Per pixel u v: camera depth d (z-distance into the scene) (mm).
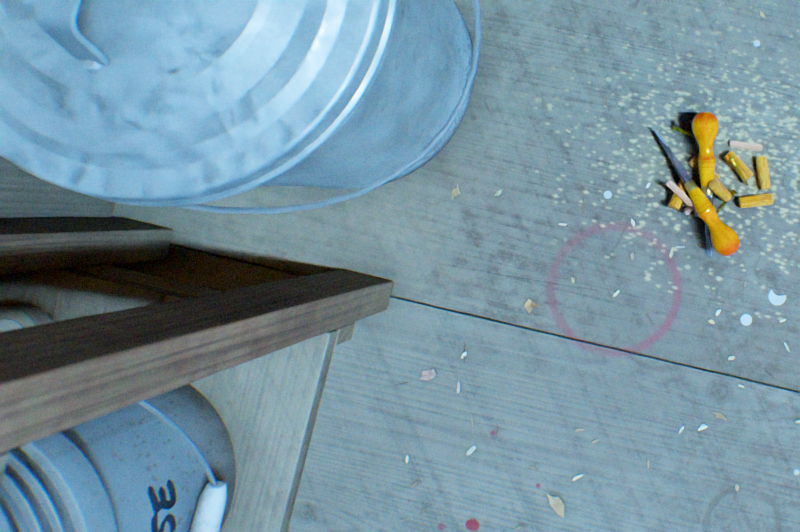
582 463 780
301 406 643
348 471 778
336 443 779
